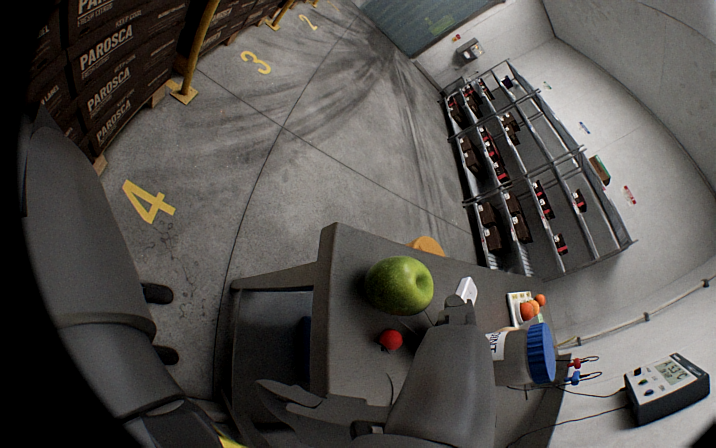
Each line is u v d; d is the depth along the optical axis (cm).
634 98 243.2
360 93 220.8
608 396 26.4
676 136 171.8
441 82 527.9
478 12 384.2
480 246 289.4
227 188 79.3
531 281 89.8
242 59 111.0
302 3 203.9
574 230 238.9
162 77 49.3
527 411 31.3
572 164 282.8
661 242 149.8
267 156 105.4
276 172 106.3
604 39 243.5
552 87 369.0
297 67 155.8
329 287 19.4
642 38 157.6
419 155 266.2
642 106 229.3
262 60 126.3
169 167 57.6
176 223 53.1
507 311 51.1
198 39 53.7
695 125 126.4
